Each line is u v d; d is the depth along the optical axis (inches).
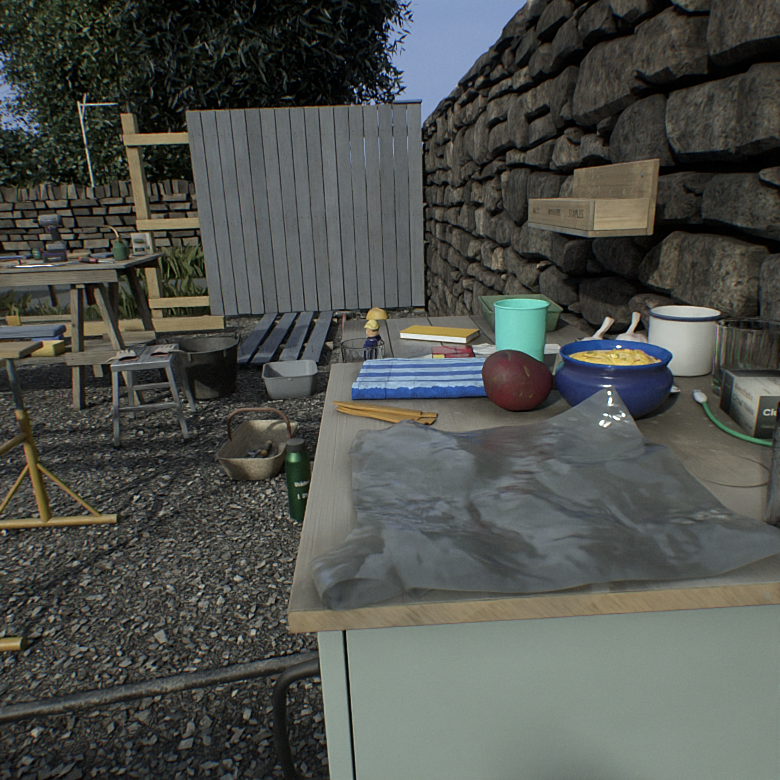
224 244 220.24
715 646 17.03
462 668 16.89
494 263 108.19
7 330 71.08
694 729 17.94
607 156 59.30
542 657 16.89
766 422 23.98
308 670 18.20
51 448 113.38
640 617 16.62
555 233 75.18
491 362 27.24
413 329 57.62
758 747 18.26
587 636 16.74
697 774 18.49
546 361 36.24
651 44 46.42
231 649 60.89
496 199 106.00
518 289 91.33
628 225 43.19
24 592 71.15
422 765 17.90
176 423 123.69
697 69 43.48
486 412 28.25
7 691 56.66
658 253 48.82
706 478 21.13
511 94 94.27
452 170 151.08
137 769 48.31
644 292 54.53
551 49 70.87
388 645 16.54
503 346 33.08
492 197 106.47
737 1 37.31
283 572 73.19
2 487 98.51
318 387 144.30
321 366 162.01
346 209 218.42
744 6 36.52
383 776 17.97
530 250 83.90
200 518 86.47
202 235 218.96
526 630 16.59
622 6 51.35
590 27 59.42
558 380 26.96
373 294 228.13
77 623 65.65
